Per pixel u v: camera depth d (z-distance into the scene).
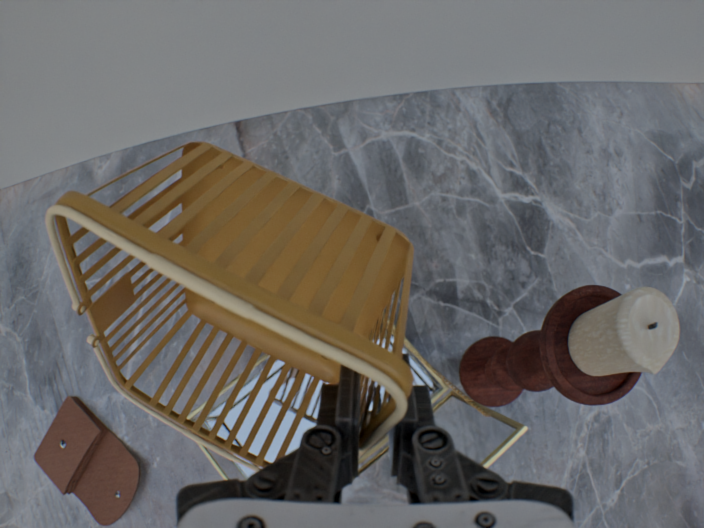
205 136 0.538
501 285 0.472
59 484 0.384
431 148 0.526
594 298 0.239
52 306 0.470
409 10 0.413
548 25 0.448
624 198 0.505
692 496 0.388
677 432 0.412
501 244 0.487
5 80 0.356
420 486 0.108
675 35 0.464
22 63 0.344
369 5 0.399
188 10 0.355
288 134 0.535
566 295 0.234
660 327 0.176
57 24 0.318
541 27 0.451
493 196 0.505
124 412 0.432
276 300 0.119
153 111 0.483
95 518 0.383
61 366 0.447
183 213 0.137
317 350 0.114
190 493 0.108
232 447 0.242
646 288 0.181
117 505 0.386
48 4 0.297
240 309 0.114
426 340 0.455
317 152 0.526
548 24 0.446
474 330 0.458
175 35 0.381
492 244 0.487
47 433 0.406
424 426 0.136
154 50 0.392
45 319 0.465
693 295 0.463
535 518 0.086
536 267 0.478
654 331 0.176
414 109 0.545
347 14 0.407
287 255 0.217
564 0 0.407
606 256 0.481
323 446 0.122
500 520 0.086
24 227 0.506
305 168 0.520
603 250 0.483
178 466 0.415
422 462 0.114
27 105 0.398
